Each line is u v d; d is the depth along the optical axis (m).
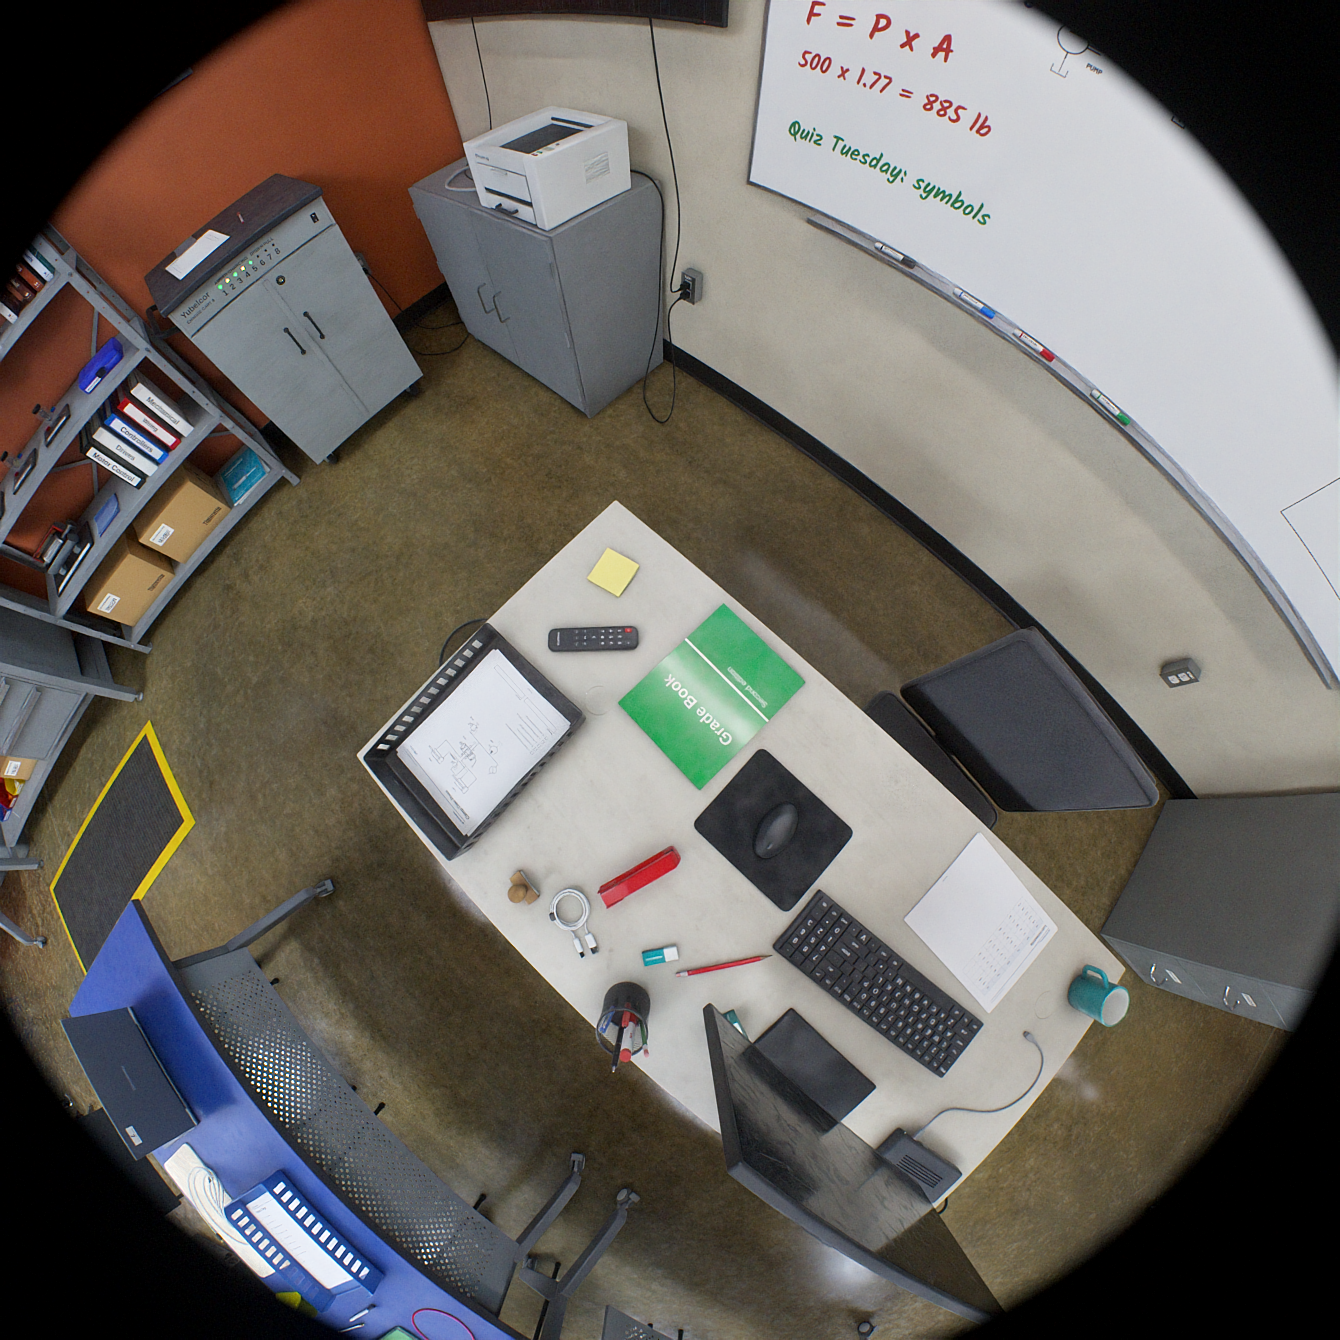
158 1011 0.659
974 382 1.068
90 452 1.070
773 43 0.653
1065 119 0.444
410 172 1.504
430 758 0.804
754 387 1.730
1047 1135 1.067
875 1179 0.418
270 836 1.478
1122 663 1.274
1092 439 0.913
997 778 0.918
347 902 1.416
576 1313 0.951
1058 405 0.928
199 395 1.273
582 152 0.968
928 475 1.433
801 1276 0.983
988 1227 0.968
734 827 0.758
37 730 1.197
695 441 1.834
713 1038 0.510
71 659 1.368
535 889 0.740
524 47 0.967
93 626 1.563
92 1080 0.420
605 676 0.837
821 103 0.729
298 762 1.549
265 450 1.649
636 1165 1.160
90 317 0.936
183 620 1.733
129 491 1.325
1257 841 0.883
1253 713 0.905
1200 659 0.998
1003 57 0.421
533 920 0.732
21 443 0.950
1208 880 0.986
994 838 0.733
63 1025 0.442
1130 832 1.357
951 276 0.885
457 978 1.347
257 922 1.174
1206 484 0.721
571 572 0.893
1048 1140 1.059
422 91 1.231
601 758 0.800
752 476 1.782
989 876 0.714
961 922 0.697
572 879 0.749
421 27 0.987
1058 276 0.700
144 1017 0.651
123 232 0.839
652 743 0.804
